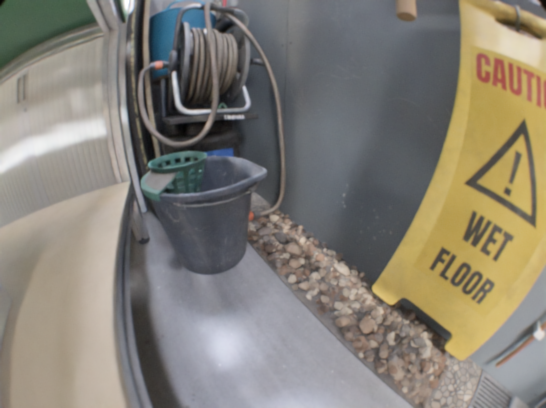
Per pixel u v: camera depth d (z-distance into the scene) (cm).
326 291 45.5
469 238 19.7
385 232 42.0
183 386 24.0
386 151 36.6
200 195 34.4
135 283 43.9
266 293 46.0
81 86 38.2
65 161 46.2
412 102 27.7
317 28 37.3
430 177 29.6
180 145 52.4
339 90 41.1
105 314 14.2
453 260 22.4
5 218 28.6
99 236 25.4
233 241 47.1
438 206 24.0
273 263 54.4
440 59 18.7
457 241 21.6
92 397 6.1
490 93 11.3
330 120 46.9
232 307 41.8
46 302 11.9
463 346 18.6
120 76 45.5
